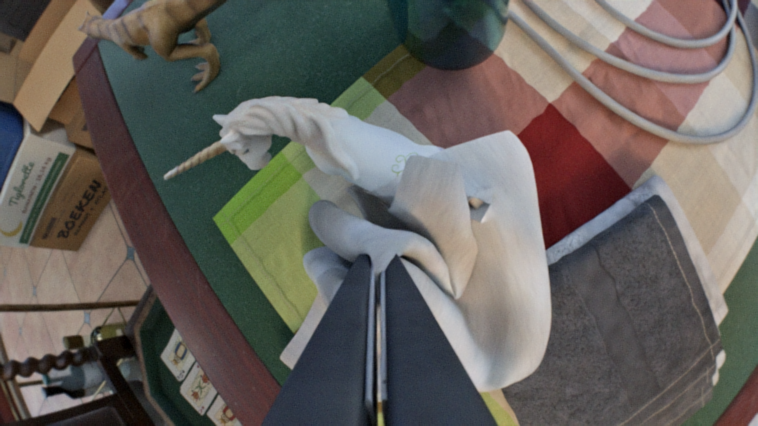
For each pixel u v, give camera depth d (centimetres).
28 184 83.2
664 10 19.9
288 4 26.8
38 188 88.2
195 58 28.2
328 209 17.2
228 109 26.5
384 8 24.8
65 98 83.2
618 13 20.2
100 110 30.8
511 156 16.7
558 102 21.2
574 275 17.1
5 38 155.9
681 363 14.9
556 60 21.1
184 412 51.5
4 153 69.3
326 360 7.6
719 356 16.1
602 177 20.0
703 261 16.6
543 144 21.1
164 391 52.9
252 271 24.2
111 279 118.2
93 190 111.6
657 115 19.5
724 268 17.1
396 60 23.8
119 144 29.2
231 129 14.4
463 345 14.8
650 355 15.5
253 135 15.0
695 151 18.6
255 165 16.9
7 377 30.2
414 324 8.5
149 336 53.5
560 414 16.3
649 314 15.9
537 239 14.9
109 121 30.1
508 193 15.0
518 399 17.0
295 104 14.5
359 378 7.2
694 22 19.2
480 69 22.5
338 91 24.6
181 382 52.2
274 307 23.5
